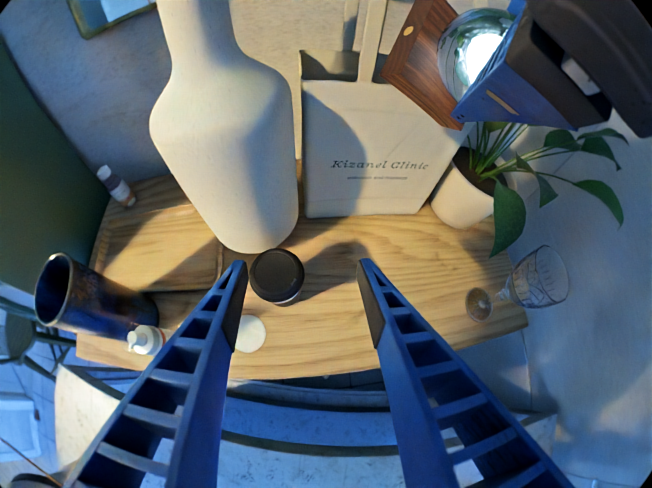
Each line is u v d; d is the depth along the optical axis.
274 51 0.282
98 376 0.349
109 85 0.246
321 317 0.343
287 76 0.327
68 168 0.301
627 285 0.172
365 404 0.863
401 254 0.393
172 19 0.088
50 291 0.166
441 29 0.105
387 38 0.269
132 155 0.407
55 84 0.183
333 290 0.362
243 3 0.201
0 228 0.145
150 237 0.379
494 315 0.349
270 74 0.164
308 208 0.385
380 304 0.071
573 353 0.275
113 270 0.346
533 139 0.362
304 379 1.031
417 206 0.404
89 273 0.192
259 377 0.301
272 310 0.344
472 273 0.382
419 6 0.101
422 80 0.124
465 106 0.095
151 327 0.219
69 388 0.246
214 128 0.145
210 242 0.380
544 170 0.351
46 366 0.827
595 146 0.174
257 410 0.753
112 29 0.163
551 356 0.333
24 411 0.537
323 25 0.249
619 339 0.173
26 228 0.204
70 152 0.298
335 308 0.350
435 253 0.396
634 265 0.159
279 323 0.337
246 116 0.151
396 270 0.380
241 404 0.758
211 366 0.051
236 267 0.088
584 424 0.191
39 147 0.211
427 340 0.058
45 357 0.854
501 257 0.400
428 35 0.106
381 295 0.075
